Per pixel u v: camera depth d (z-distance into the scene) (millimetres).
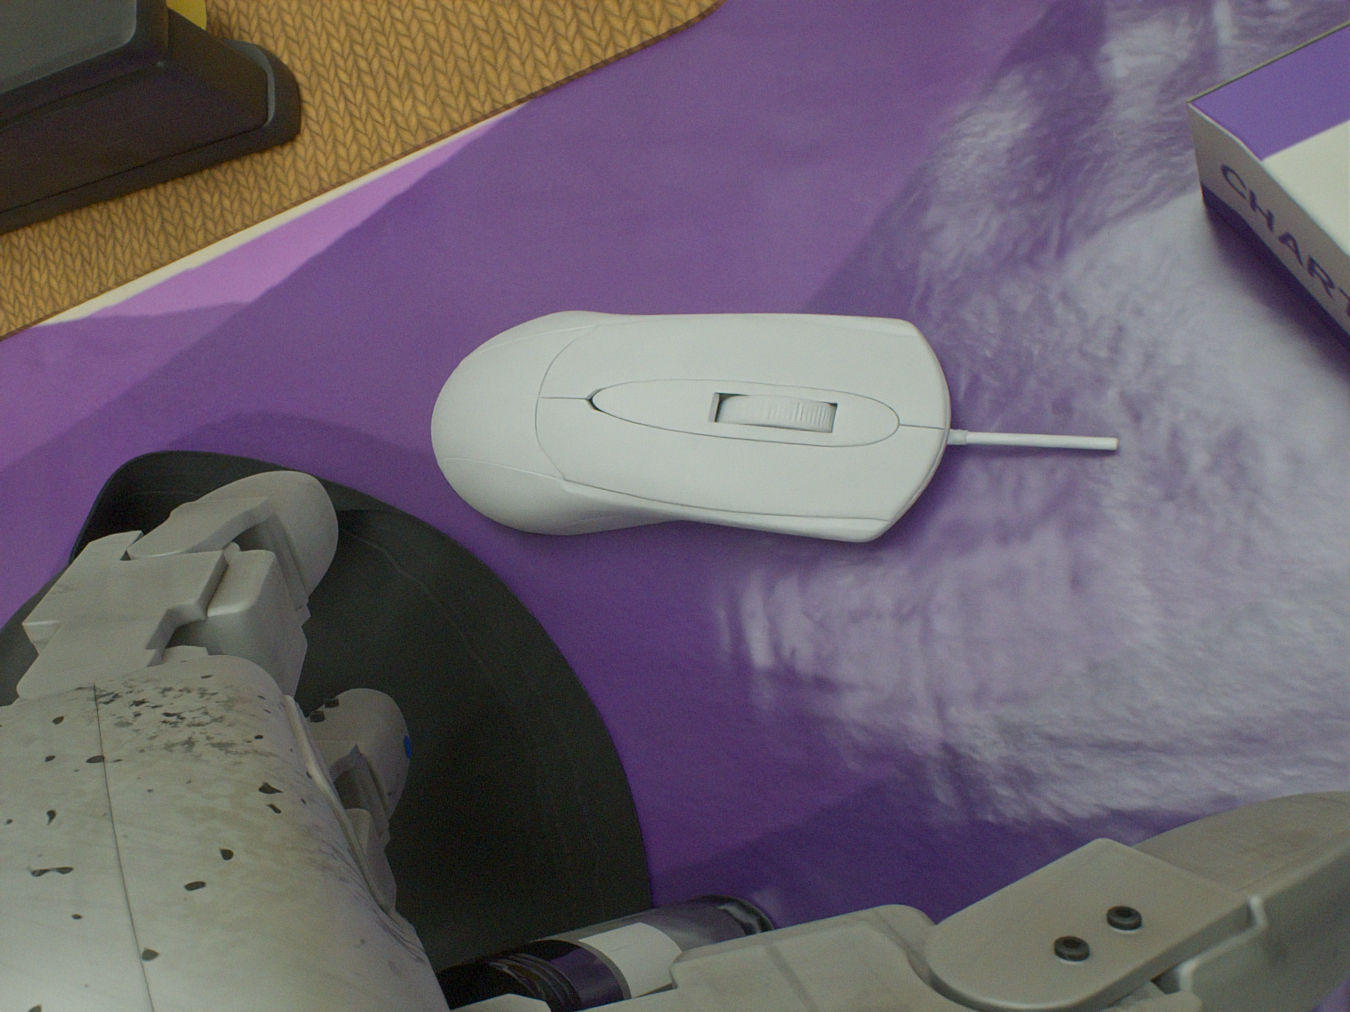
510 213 298
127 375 352
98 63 291
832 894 235
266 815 108
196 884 101
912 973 109
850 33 264
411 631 288
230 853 104
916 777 231
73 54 292
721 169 273
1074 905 114
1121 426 225
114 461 349
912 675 235
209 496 205
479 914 260
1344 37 182
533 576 278
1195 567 215
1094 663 220
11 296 379
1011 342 237
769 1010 108
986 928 113
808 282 258
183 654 148
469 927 261
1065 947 108
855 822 235
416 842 261
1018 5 247
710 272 270
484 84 305
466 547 288
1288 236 193
